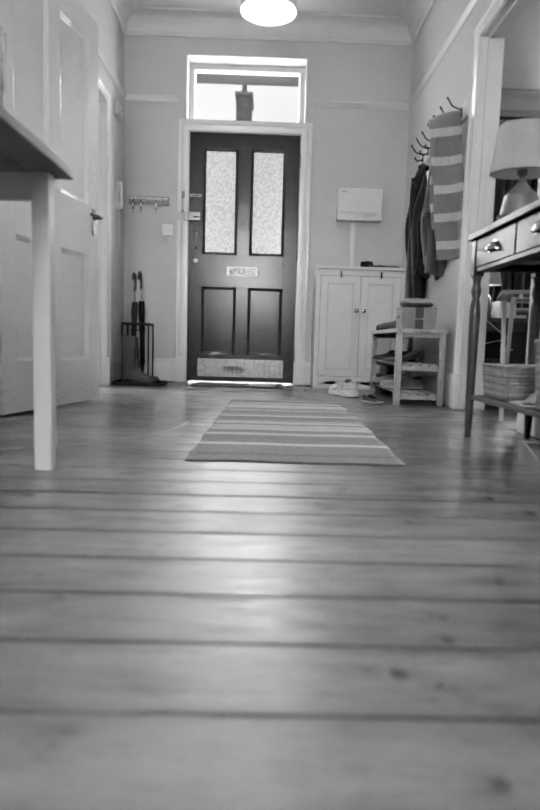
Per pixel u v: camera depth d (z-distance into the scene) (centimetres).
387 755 55.8
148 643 75.1
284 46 508.1
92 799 49.5
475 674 70.2
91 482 157.1
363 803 49.9
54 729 58.2
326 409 343.5
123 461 185.0
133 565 100.7
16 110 276.7
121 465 179.2
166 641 75.8
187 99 515.2
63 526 120.2
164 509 134.3
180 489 152.5
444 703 64.3
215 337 533.6
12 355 279.8
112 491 148.6
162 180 517.7
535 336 251.5
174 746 56.2
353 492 154.6
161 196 519.0
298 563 103.7
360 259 526.9
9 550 106.0
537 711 63.3
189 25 502.2
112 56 469.3
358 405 375.2
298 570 100.6
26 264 289.6
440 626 81.9
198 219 518.9
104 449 204.0
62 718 59.9
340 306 498.8
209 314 531.5
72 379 332.4
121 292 519.2
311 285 528.5
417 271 439.4
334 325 500.3
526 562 107.5
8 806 48.5
